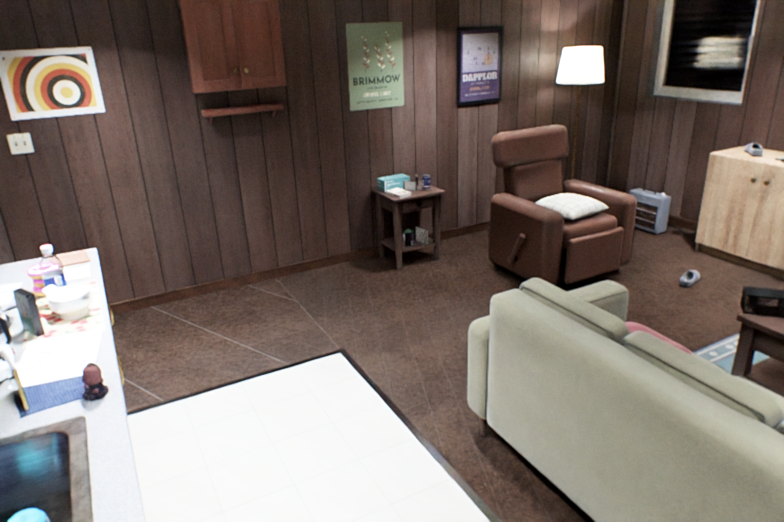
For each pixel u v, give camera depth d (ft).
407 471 8.349
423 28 14.706
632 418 5.901
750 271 14.226
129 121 12.256
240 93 13.126
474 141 16.518
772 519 4.746
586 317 6.840
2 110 11.175
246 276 14.546
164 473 8.495
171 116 12.605
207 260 13.980
